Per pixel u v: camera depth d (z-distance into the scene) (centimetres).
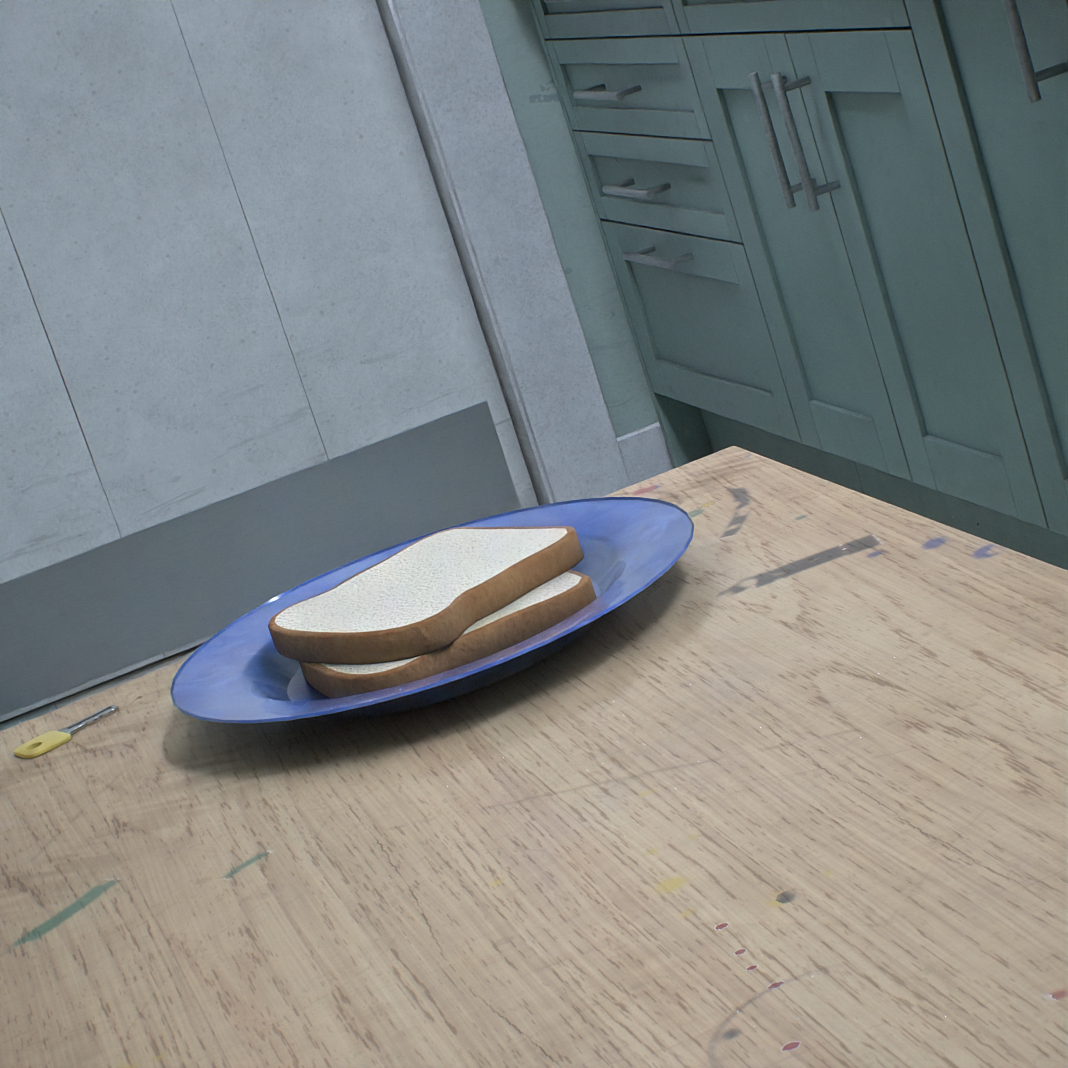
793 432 368.1
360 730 107.1
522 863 88.3
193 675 114.4
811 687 95.7
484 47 412.3
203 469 417.4
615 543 115.1
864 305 325.9
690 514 122.3
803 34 312.7
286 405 419.6
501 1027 76.9
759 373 375.1
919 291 310.3
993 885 75.8
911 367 321.1
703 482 126.9
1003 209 281.0
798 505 118.2
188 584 419.5
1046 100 262.7
